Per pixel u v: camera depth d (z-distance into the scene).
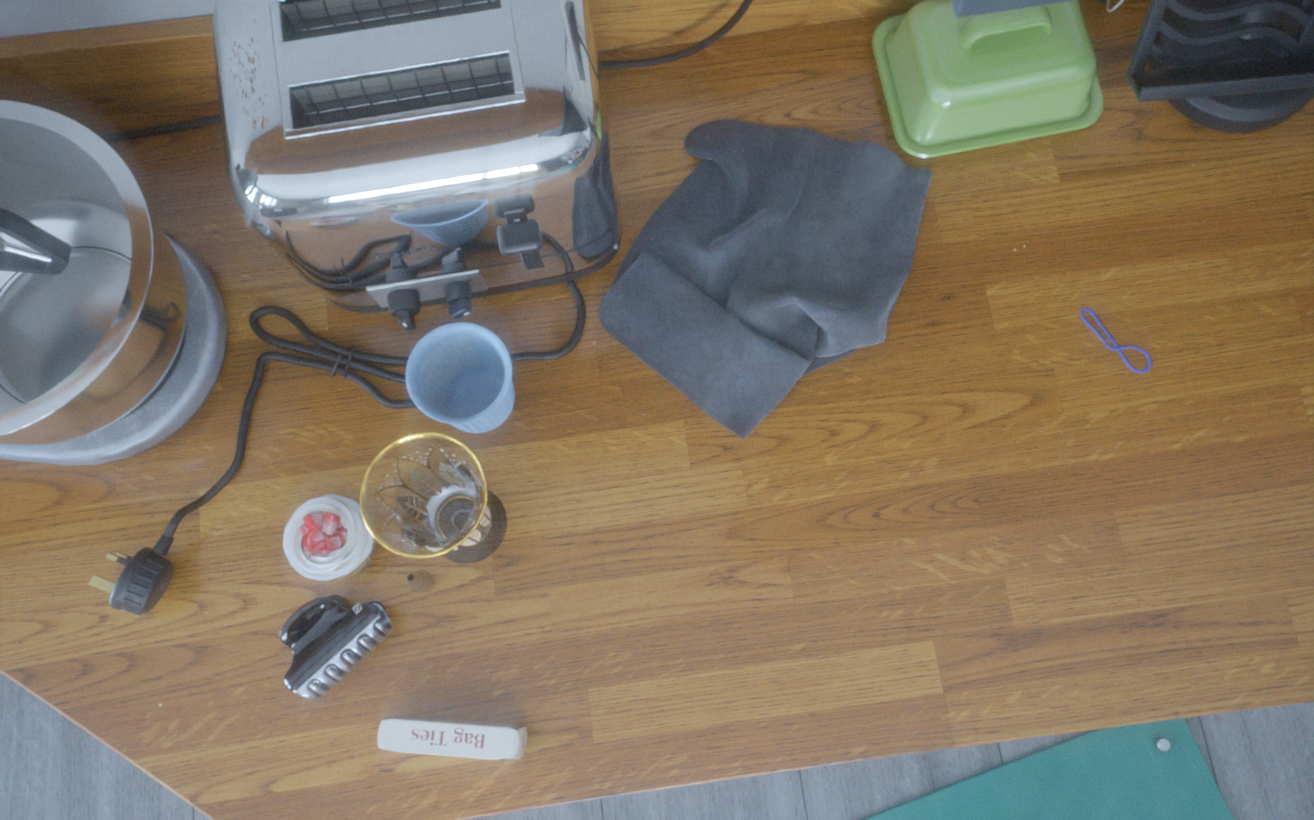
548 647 0.872
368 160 0.729
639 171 0.970
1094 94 0.962
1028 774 1.690
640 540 0.891
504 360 0.839
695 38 0.995
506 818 1.702
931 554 0.884
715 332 0.915
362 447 0.914
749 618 0.874
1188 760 1.691
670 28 0.974
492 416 0.862
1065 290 0.935
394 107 0.787
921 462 0.902
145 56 0.915
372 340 0.937
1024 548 0.883
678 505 0.897
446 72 0.755
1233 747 1.707
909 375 0.920
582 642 0.872
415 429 0.917
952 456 0.902
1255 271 0.935
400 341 0.936
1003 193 0.957
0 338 0.899
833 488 0.898
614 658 0.869
